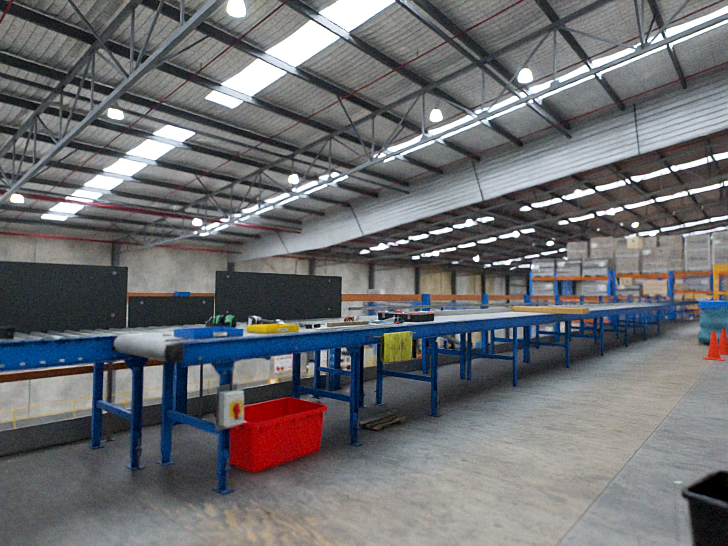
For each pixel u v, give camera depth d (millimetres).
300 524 2089
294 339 2830
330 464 2816
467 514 2206
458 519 2156
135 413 2749
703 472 2773
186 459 2865
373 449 3095
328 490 2449
